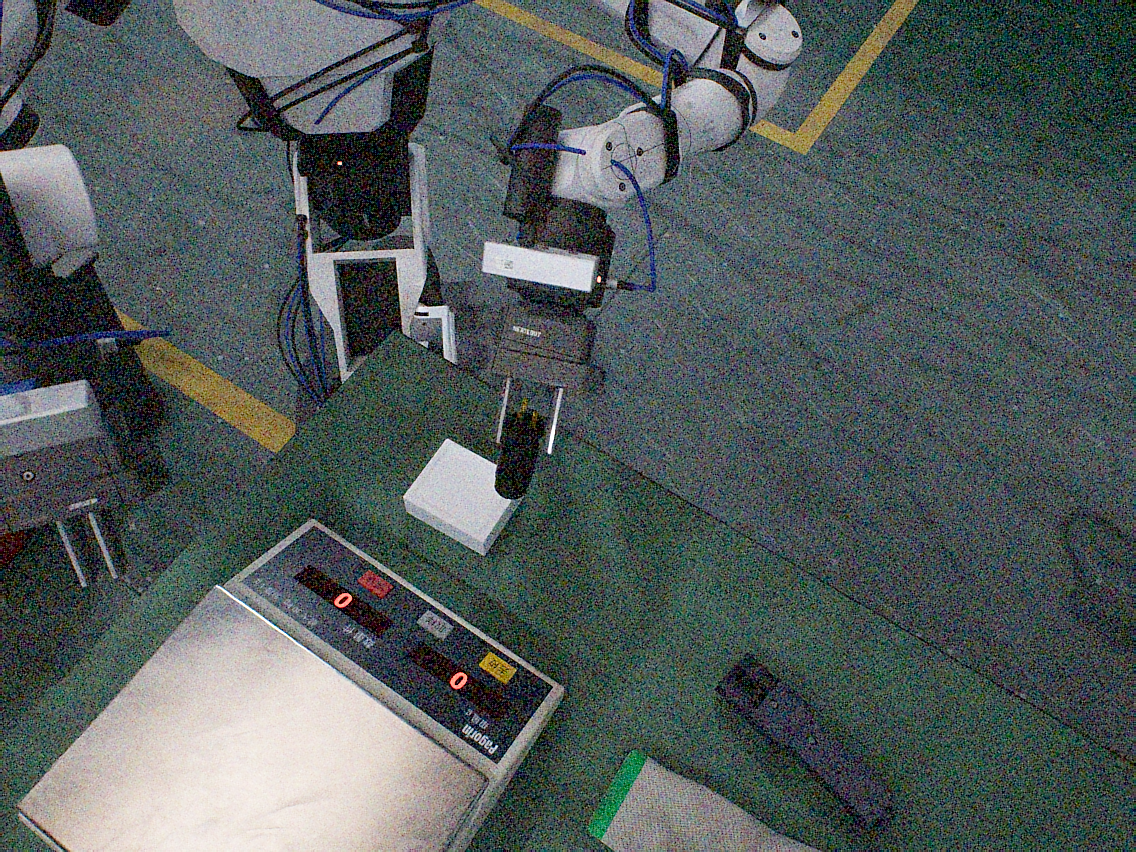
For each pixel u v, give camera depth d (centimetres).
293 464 92.8
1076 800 79.5
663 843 74.1
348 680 71.3
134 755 67.7
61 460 57.3
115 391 172.9
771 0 87.5
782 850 74.3
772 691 80.2
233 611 73.7
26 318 50.3
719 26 90.2
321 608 77.8
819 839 76.9
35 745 77.8
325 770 67.8
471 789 67.6
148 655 82.2
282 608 76.7
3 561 171.4
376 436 95.0
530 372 76.9
